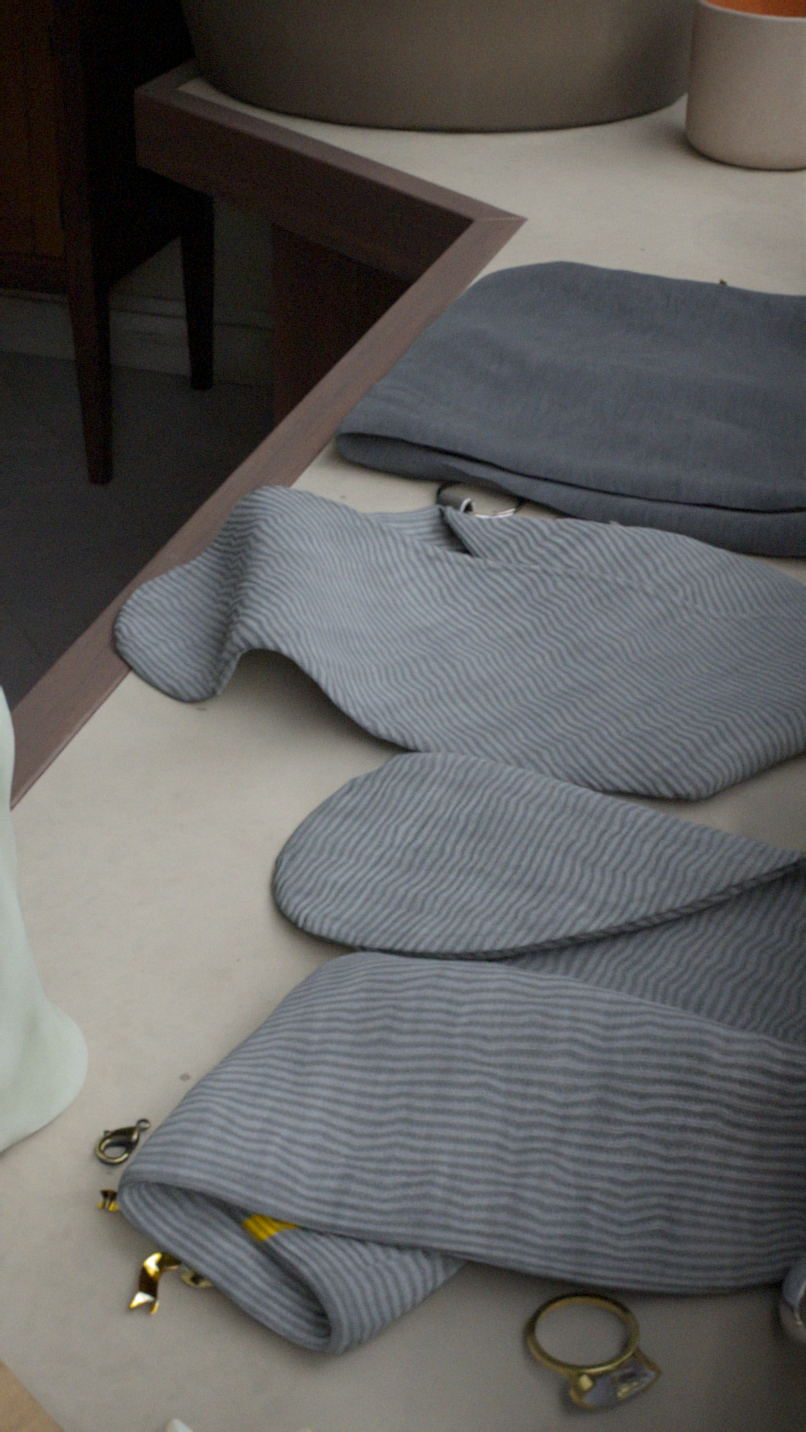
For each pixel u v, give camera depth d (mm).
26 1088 346
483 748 461
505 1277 328
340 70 922
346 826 432
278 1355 313
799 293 753
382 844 424
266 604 473
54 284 2133
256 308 2485
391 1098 334
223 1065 346
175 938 406
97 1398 304
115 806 446
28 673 1907
